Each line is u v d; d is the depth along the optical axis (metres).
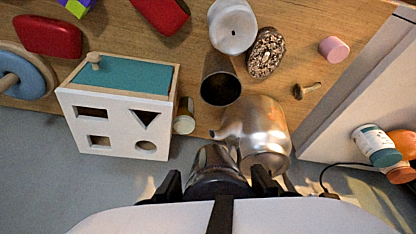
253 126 0.376
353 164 0.600
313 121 0.565
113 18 0.343
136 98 0.301
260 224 0.054
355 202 0.542
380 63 0.396
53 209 0.371
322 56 0.389
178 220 0.060
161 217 0.062
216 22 0.281
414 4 1.000
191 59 0.394
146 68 0.367
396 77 0.398
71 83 0.301
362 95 0.429
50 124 0.500
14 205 0.361
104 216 0.067
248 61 0.364
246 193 0.114
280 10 0.333
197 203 0.069
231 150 0.399
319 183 0.572
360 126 0.495
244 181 0.120
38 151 0.443
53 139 0.473
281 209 0.061
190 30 0.356
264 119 0.383
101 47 0.378
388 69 0.386
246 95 0.437
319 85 0.417
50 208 0.371
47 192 0.389
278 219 0.056
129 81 0.329
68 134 0.492
